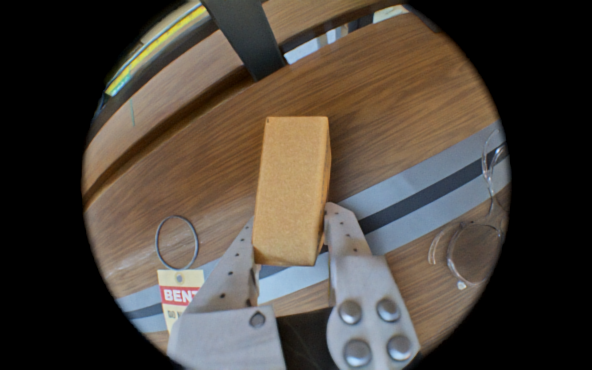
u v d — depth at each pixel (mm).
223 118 180
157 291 175
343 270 57
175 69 256
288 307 147
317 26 216
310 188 82
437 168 134
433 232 130
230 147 174
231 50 236
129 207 196
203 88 238
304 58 169
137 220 191
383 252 136
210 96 251
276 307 149
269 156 88
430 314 123
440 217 130
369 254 73
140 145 268
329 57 164
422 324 123
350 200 146
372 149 147
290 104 166
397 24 153
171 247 177
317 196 82
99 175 273
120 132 269
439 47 143
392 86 149
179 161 186
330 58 163
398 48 151
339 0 212
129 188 199
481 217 123
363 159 147
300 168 84
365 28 160
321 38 734
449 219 128
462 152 131
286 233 82
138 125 259
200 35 171
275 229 84
